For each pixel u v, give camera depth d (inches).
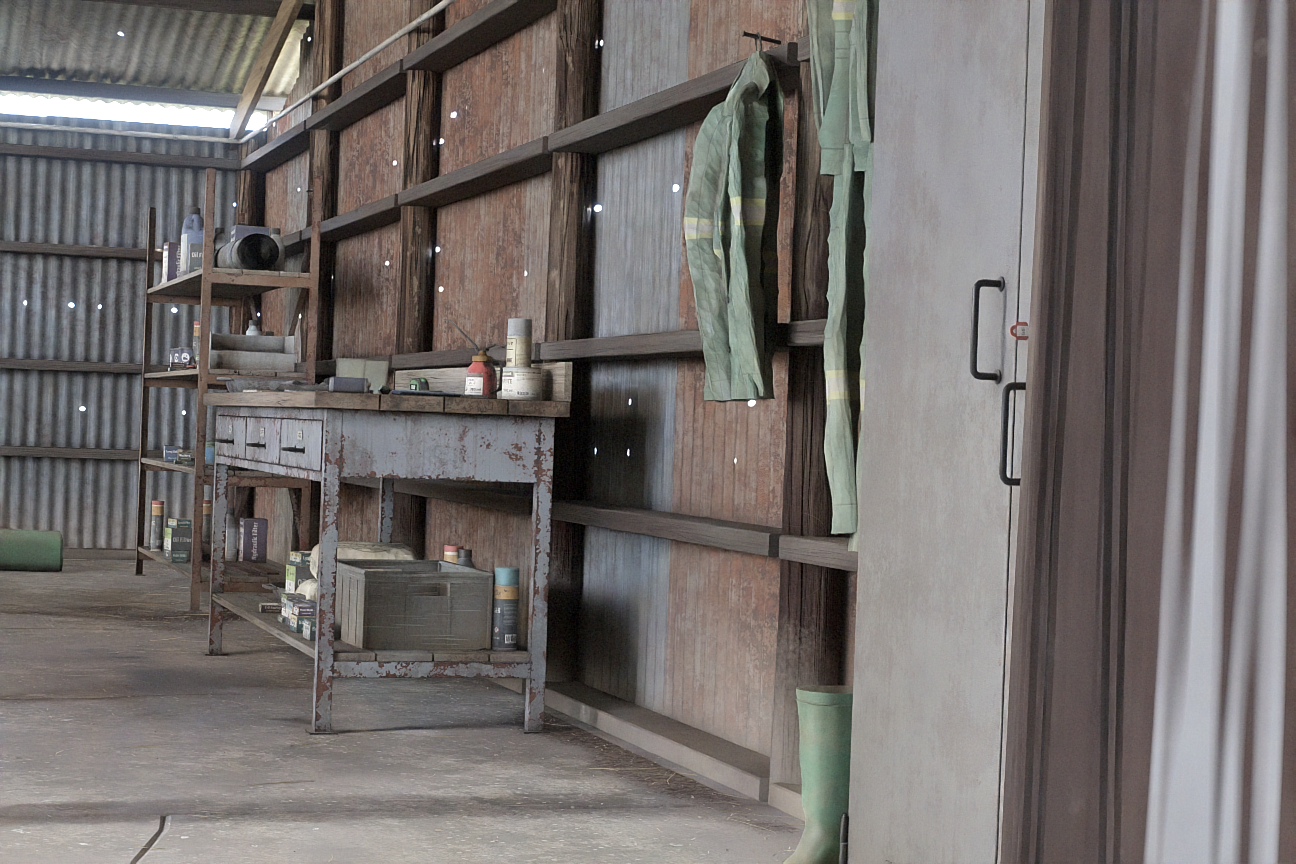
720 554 225.15
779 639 196.03
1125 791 13.97
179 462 396.78
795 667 194.84
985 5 121.98
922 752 126.06
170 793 190.20
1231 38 13.49
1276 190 13.23
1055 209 14.76
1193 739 13.59
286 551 452.84
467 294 324.36
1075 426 14.48
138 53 462.11
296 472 243.88
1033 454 15.06
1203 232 13.61
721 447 227.16
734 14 227.26
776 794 193.50
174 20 448.71
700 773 210.96
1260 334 13.28
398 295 341.42
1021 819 14.86
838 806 148.10
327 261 415.85
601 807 191.94
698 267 201.87
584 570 267.47
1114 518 14.14
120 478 486.20
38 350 480.34
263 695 258.97
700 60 235.88
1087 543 14.35
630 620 250.63
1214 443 13.52
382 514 306.33
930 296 127.12
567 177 265.65
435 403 231.15
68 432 482.73
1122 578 14.06
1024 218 117.06
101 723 230.74
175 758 209.47
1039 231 15.38
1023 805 14.83
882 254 133.33
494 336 310.05
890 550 130.90
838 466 174.46
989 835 118.31
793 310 195.87
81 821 175.68
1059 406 14.64
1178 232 13.76
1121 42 14.20
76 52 460.08
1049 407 14.74
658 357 240.91
